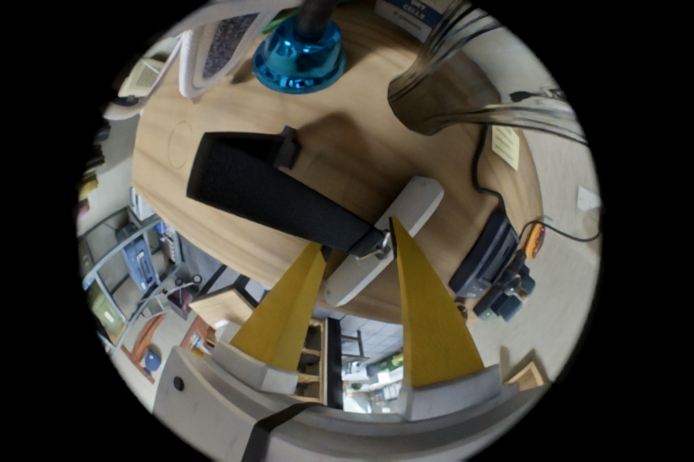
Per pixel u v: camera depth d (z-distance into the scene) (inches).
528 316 5.48
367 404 162.32
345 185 5.05
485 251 5.33
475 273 5.59
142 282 18.15
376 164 4.78
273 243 5.84
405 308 2.03
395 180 5.00
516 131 3.42
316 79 2.99
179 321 35.37
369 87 3.62
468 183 5.00
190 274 49.25
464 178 4.92
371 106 3.94
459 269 6.64
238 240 5.74
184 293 38.89
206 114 3.40
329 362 39.28
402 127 4.23
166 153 3.62
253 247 5.89
